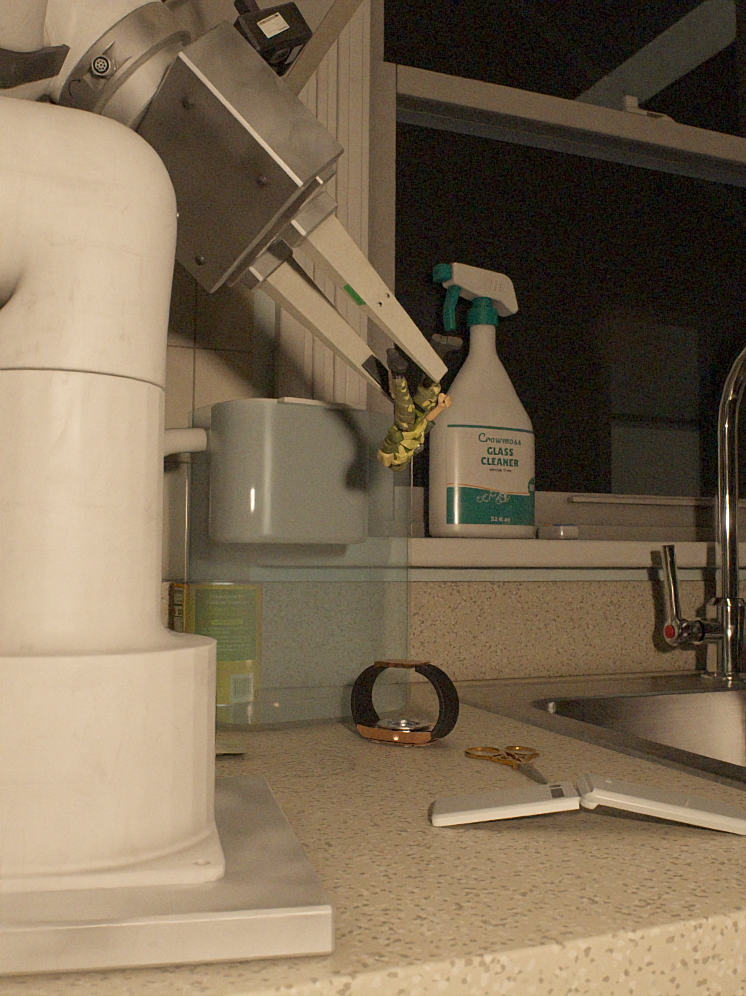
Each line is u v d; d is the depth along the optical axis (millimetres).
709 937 332
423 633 970
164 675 340
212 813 372
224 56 466
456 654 982
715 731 910
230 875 330
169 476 901
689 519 1194
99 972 286
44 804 314
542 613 1020
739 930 337
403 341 530
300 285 561
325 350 956
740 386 979
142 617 362
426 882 372
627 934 321
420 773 562
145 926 288
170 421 903
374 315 525
